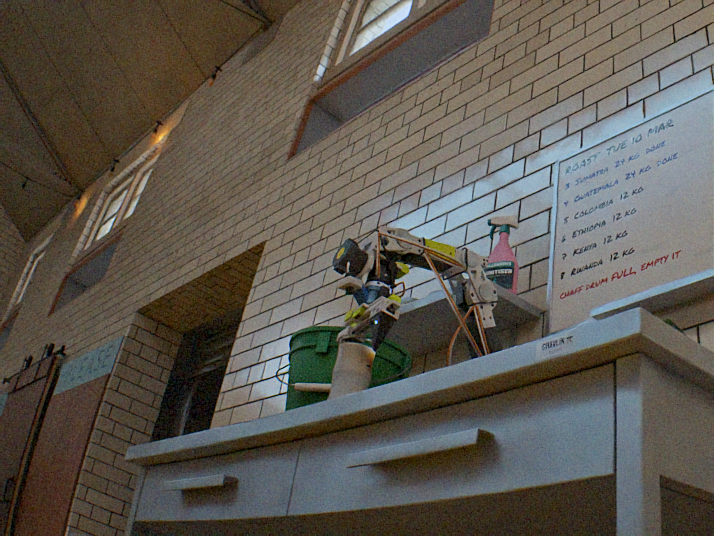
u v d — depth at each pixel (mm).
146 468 1604
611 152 2243
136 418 3901
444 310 2017
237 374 2944
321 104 4288
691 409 986
